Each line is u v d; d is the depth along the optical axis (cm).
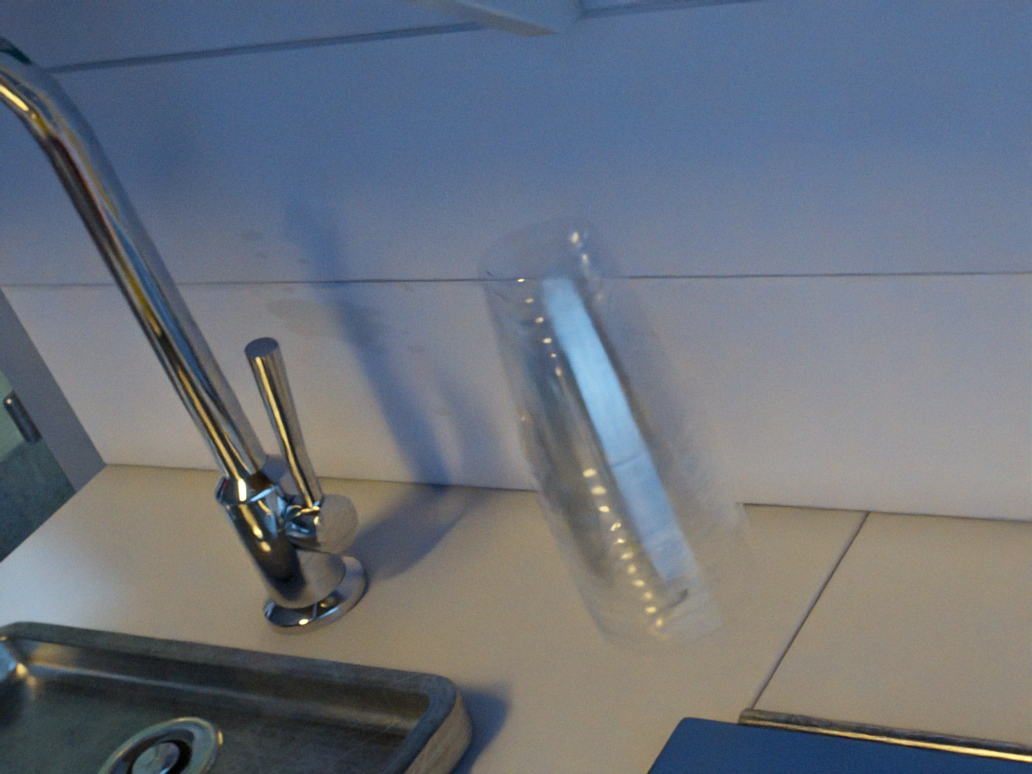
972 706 68.3
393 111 78.3
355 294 86.8
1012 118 64.9
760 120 69.9
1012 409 73.1
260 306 90.6
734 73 69.1
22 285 98.6
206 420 80.9
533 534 86.8
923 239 69.9
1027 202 66.8
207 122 84.0
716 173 72.5
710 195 73.3
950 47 64.3
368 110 78.9
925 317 72.2
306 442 95.8
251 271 89.2
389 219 82.5
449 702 73.6
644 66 70.8
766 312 75.8
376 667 77.0
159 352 79.1
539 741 73.9
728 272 75.4
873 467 78.5
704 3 67.8
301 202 84.5
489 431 88.5
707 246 75.0
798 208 71.7
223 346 93.9
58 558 98.4
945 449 76.0
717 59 69.1
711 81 69.8
